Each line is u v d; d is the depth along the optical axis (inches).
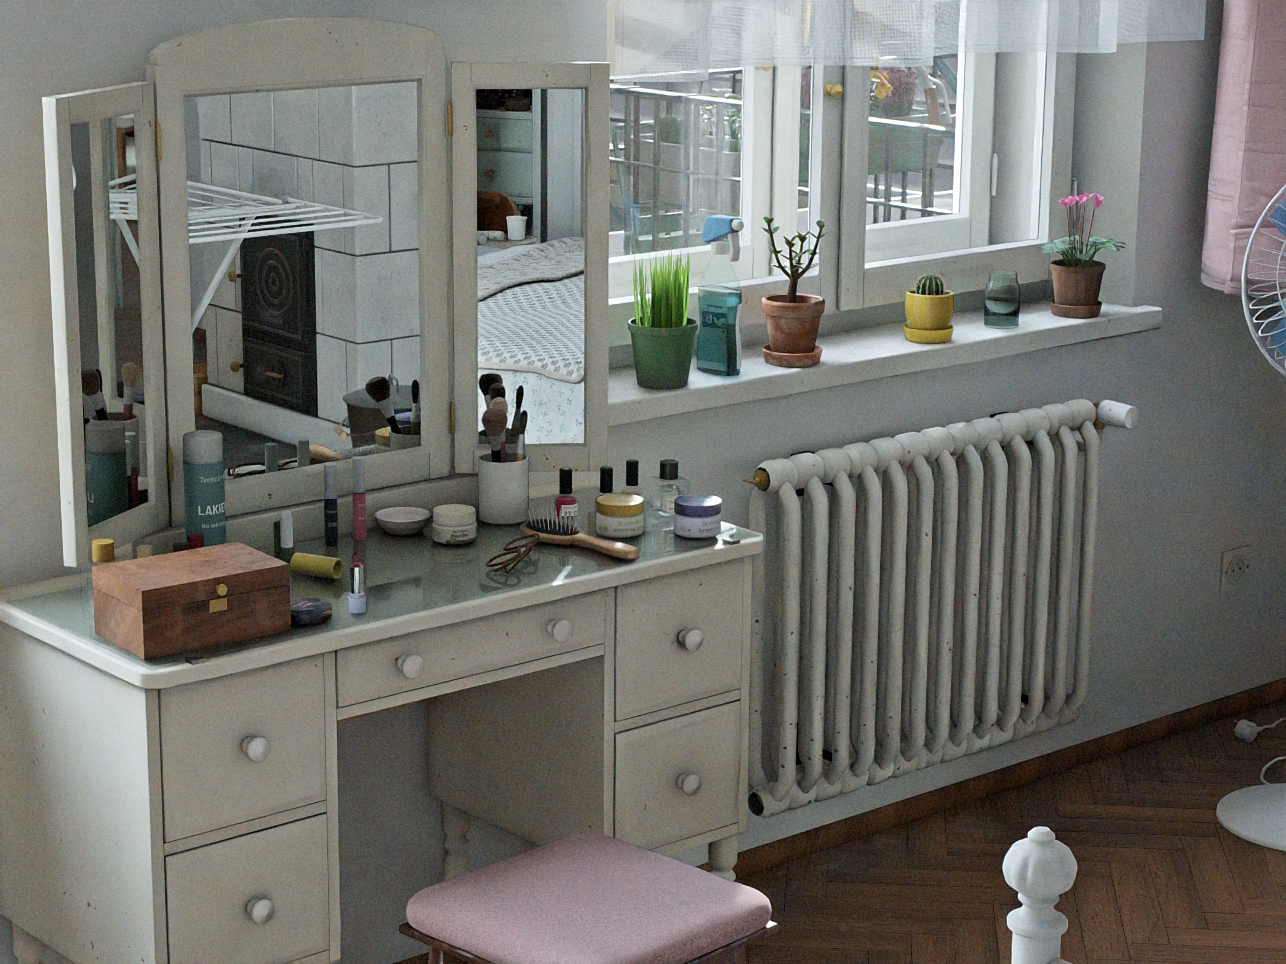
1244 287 176.34
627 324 169.64
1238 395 204.58
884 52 166.43
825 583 169.97
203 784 128.52
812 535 169.35
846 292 181.02
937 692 179.70
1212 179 192.20
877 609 173.61
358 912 158.53
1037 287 196.79
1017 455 180.58
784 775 171.29
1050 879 83.27
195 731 127.64
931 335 179.84
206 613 127.44
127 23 137.52
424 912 128.54
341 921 157.83
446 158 152.17
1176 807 191.37
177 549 135.64
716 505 147.62
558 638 140.02
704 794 150.71
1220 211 190.96
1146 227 193.63
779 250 171.27
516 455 150.17
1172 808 191.18
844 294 180.93
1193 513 203.76
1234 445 205.47
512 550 142.41
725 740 150.97
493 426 147.33
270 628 129.78
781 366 172.11
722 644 149.37
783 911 172.70
